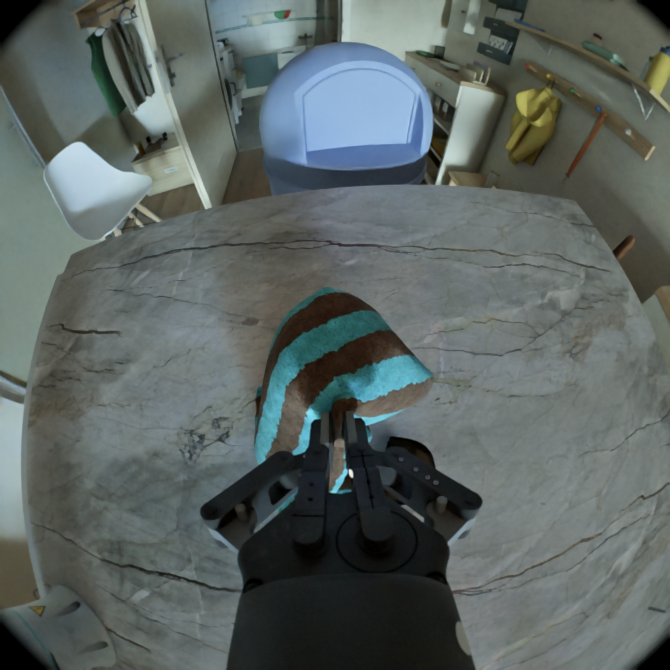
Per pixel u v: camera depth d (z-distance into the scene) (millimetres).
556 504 250
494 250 424
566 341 352
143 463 270
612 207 664
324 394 184
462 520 98
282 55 2257
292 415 209
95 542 208
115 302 369
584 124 633
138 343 339
